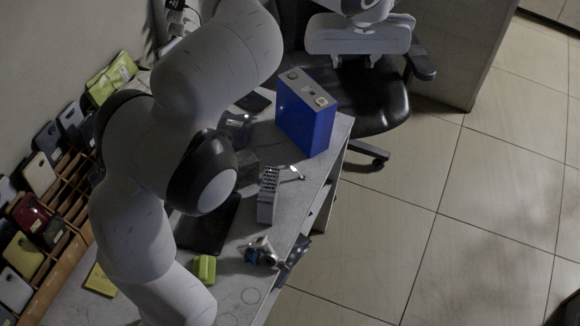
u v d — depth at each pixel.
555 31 3.242
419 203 2.309
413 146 2.513
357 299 2.013
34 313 1.104
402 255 2.143
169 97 0.594
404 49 0.975
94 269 1.231
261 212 1.293
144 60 1.525
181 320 0.805
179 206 0.615
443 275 2.091
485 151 2.520
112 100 0.655
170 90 0.588
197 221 1.333
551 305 2.011
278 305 1.982
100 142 0.656
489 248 2.178
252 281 1.249
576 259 2.154
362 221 2.237
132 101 0.653
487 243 2.194
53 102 1.182
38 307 1.115
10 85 1.009
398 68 2.653
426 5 2.286
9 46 0.958
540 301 2.022
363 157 2.455
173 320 0.808
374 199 2.310
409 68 1.988
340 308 1.986
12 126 1.065
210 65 0.593
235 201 1.377
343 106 1.977
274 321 1.940
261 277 1.256
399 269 2.102
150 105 0.649
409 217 2.260
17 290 1.055
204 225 1.326
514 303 2.016
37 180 1.154
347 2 0.755
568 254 2.170
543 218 2.287
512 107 2.731
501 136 2.591
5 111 1.024
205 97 0.597
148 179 0.620
